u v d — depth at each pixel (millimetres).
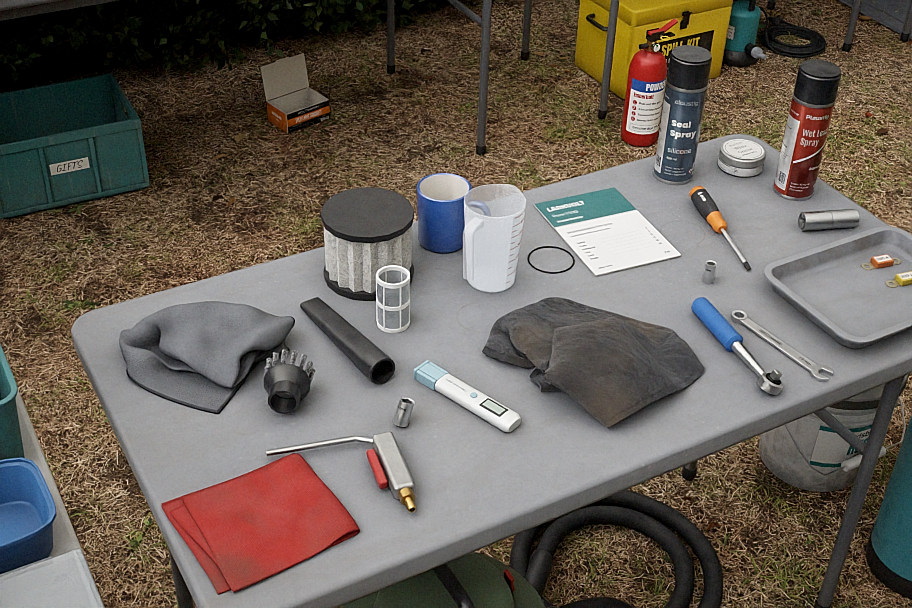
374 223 1685
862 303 1746
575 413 1543
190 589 1320
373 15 4132
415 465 1460
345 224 1680
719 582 2235
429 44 4149
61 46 3675
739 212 1942
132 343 1597
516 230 1687
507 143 3608
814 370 1618
